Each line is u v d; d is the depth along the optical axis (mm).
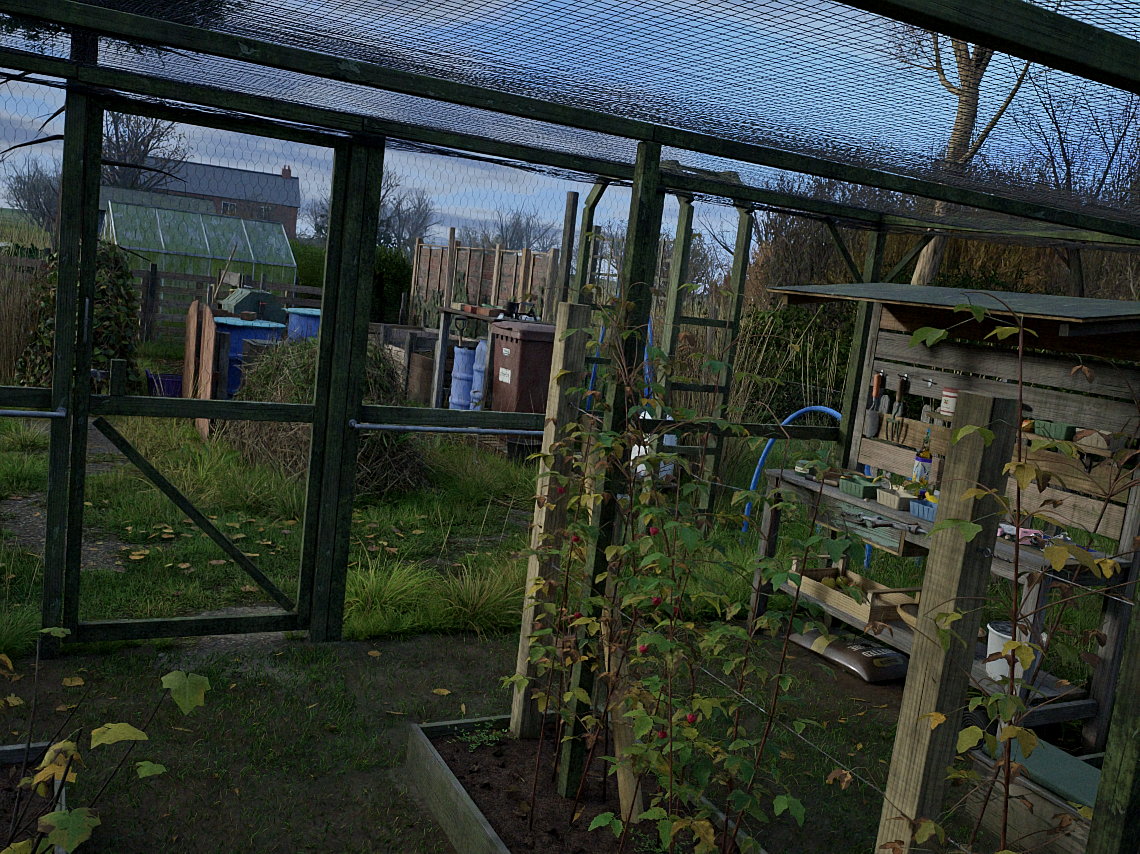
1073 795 2930
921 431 4553
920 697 1739
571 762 2823
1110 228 3460
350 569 5036
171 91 3466
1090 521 3803
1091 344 3829
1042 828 3008
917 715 1743
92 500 5703
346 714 3463
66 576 3621
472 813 2639
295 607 4433
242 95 3216
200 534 5319
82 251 3460
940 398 4464
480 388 9308
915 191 3030
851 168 2905
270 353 7359
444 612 4448
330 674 3768
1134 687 1381
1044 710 3600
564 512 3082
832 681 4315
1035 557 3521
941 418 4274
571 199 9606
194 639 3941
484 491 6974
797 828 3060
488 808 2733
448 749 3062
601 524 2726
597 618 2775
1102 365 3785
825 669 2126
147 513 5509
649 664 4260
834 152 2442
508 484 7224
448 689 3768
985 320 4266
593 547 2743
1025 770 1615
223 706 3410
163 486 3723
